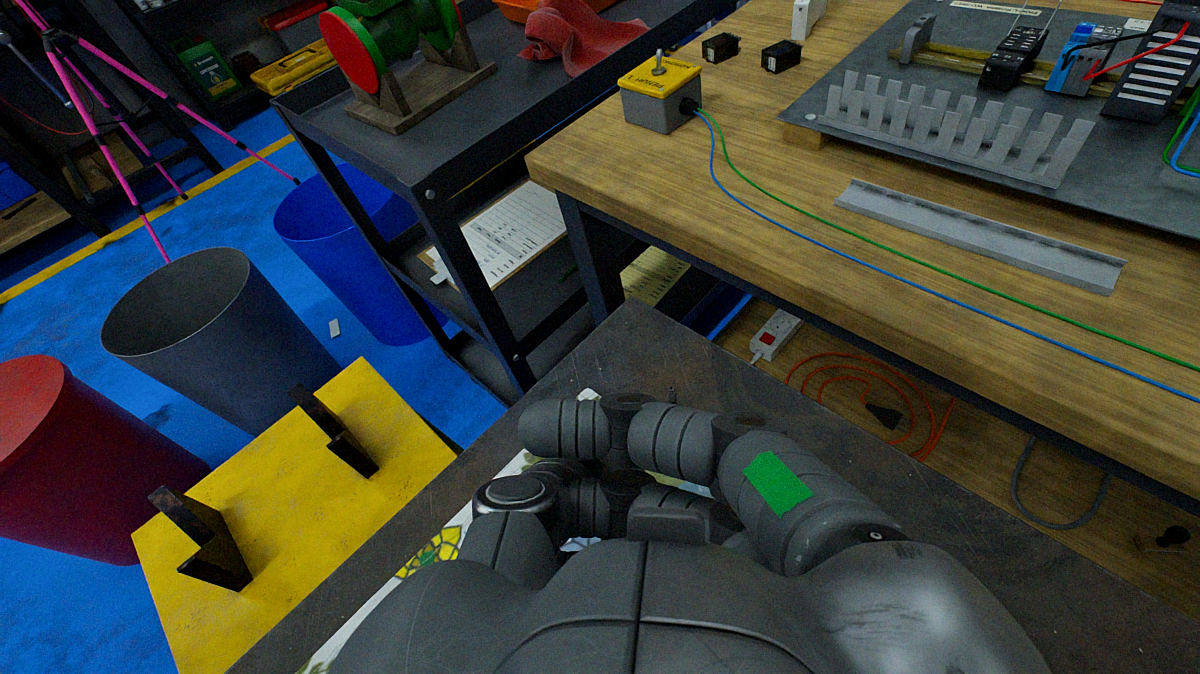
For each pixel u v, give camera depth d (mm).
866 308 387
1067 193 395
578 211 633
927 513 348
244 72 2968
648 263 1492
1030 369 335
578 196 568
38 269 2296
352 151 702
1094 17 542
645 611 77
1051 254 387
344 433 735
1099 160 411
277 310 1306
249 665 358
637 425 212
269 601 669
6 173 2317
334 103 902
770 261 432
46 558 1367
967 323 364
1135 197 382
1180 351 326
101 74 2655
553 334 1386
